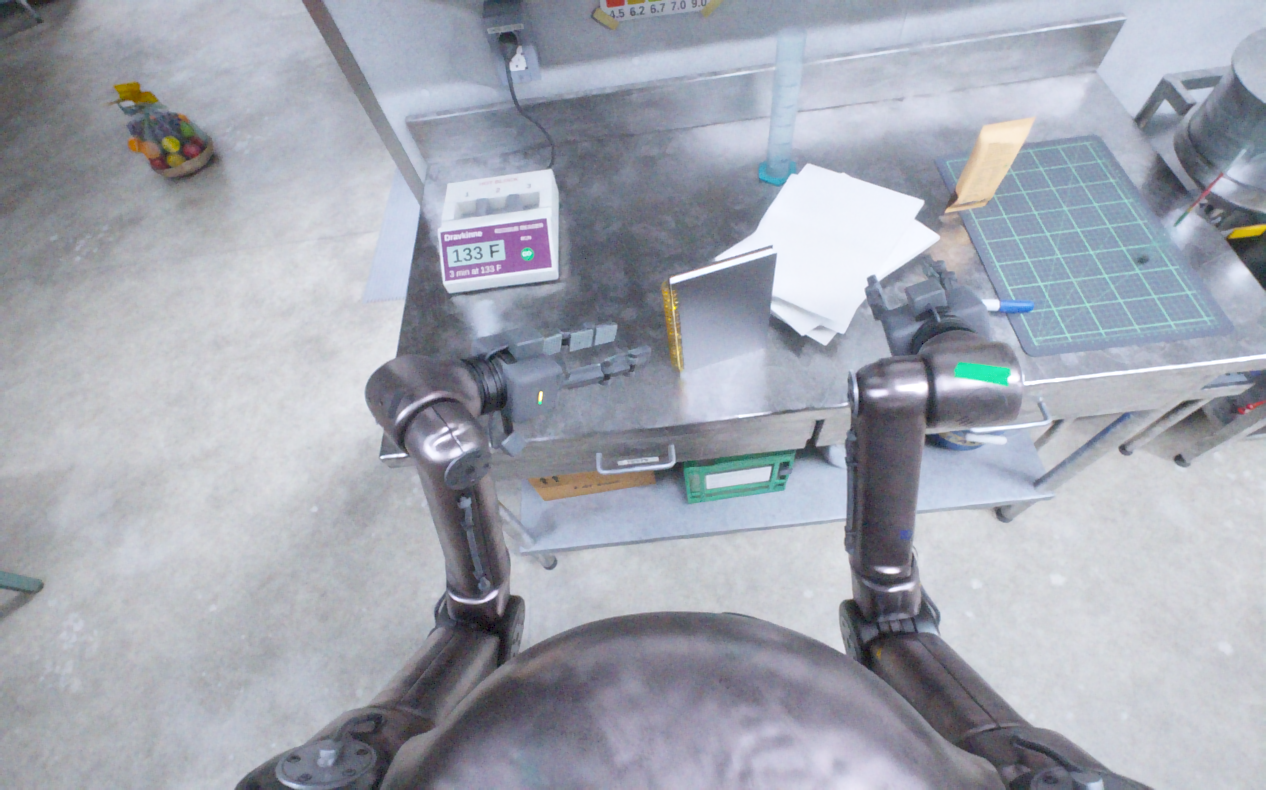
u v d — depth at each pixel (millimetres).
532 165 1190
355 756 404
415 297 1048
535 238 1009
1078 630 1464
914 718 335
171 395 2119
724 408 877
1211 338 852
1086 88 1136
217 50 3282
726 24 1052
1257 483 1591
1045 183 1025
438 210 1153
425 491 572
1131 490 1616
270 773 378
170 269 2445
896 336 609
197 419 2055
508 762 323
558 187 1150
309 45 3208
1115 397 931
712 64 1114
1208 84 1060
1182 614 1458
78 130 3029
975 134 1105
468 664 608
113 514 1903
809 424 930
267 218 2540
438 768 330
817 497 1471
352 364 2104
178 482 1937
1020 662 1443
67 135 3016
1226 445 1509
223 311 2296
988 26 1092
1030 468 1452
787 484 1495
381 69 1074
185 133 2640
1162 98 1077
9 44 3570
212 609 1715
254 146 2806
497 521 614
